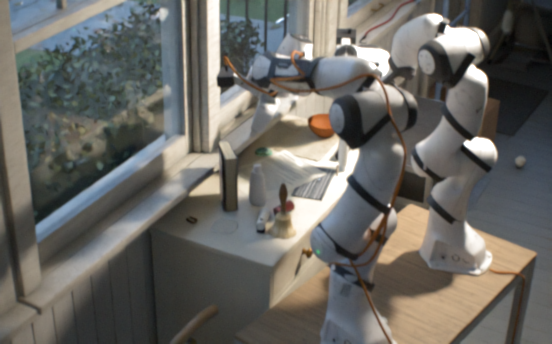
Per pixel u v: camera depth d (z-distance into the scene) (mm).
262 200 2862
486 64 5851
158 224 2774
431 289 2730
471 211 4293
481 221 4218
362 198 2220
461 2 5624
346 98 2163
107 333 2709
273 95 2624
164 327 2939
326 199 2918
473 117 2573
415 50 2654
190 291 2812
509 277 2786
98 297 2620
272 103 2652
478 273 2788
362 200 2239
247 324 2757
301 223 2794
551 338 3488
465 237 2798
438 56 2500
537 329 3536
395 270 2812
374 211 2257
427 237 2846
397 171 2193
